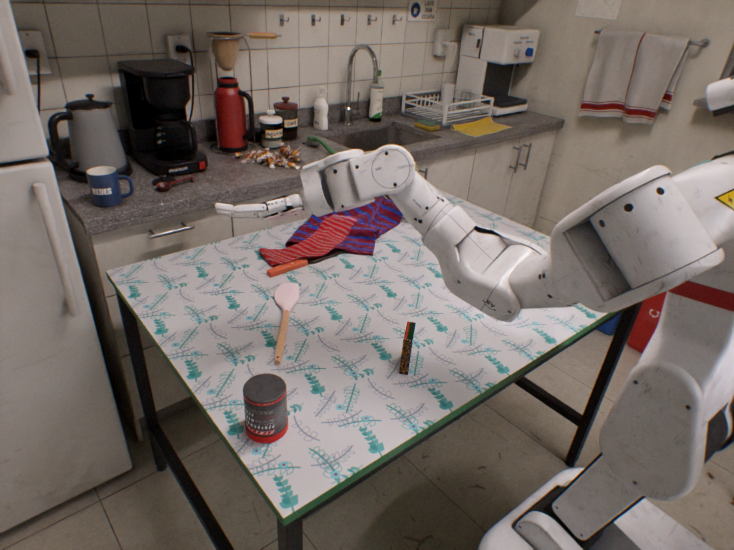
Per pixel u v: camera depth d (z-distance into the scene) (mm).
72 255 1253
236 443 873
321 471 833
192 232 1573
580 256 669
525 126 2467
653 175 595
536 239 1636
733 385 858
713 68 2092
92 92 1678
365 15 2217
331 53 2190
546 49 2608
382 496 1679
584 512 1060
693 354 782
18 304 1221
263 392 847
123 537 1514
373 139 2388
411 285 1351
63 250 1234
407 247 1540
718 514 1685
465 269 856
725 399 857
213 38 1683
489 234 900
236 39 1714
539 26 2600
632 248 606
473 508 1658
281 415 864
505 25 2669
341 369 1050
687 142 2243
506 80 2718
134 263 1376
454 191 2339
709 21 2056
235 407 944
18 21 1479
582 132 2591
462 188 2368
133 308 1197
